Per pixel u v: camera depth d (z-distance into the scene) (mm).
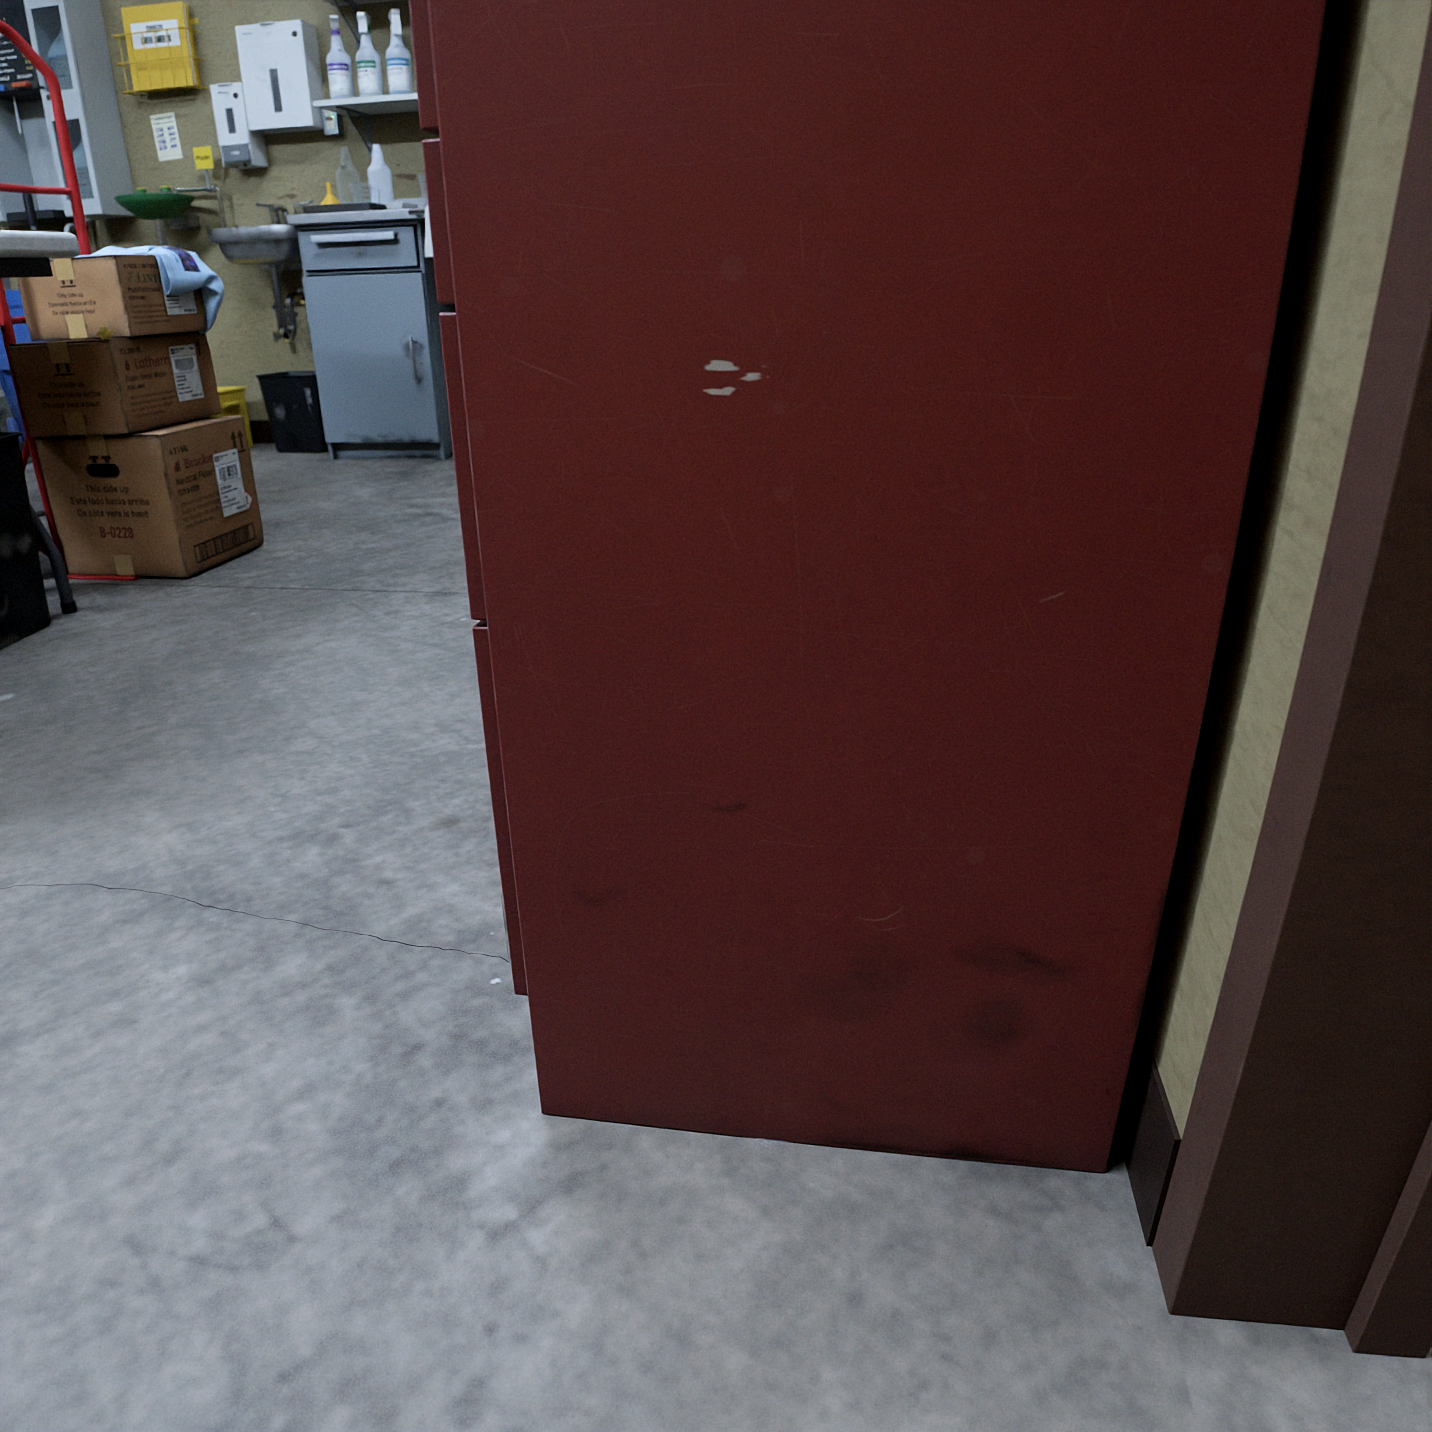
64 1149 753
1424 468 404
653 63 487
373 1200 713
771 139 493
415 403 3741
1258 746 543
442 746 1430
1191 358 502
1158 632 561
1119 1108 700
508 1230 690
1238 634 582
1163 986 686
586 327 544
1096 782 603
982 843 632
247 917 1043
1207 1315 616
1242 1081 540
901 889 655
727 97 488
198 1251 672
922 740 610
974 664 586
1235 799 573
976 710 597
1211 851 608
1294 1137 550
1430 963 494
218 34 3746
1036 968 663
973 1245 673
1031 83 465
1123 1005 664
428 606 2060
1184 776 593
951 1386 583
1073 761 600
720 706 623
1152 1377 583
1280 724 515
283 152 3892
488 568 610
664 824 663
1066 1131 715
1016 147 477
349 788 1313
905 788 625
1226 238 478
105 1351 603
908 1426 562
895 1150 747
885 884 655
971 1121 724
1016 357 516
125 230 4111
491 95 504
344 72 3565
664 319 536
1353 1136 543
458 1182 729
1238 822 567
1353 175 449
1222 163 465
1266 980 513
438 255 557
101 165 3852
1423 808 462
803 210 504
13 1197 710
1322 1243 578
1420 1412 554
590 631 616
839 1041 713
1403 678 440
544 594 611
